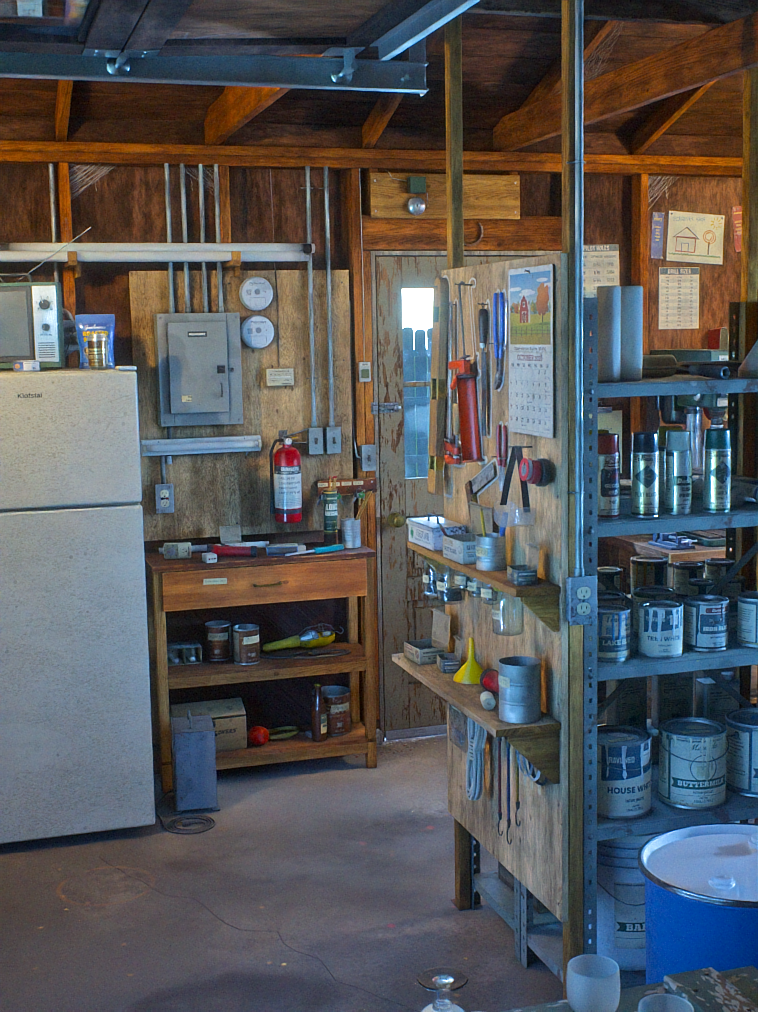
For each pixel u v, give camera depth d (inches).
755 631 132.08
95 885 166.34
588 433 122.07
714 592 145.65
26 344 178.59
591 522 123.22
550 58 197.97
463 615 147.89
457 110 145.50
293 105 203.29
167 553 200.26
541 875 130.91
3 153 193.81
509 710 124.51
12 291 177.65
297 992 138.35
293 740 207.97
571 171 118.20
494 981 139.91
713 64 155.10
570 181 118.28
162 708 197.72
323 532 218.75
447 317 146.81
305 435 211.54
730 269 235.62
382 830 182.92
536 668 124.27
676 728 134.71
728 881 96.74
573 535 122.43
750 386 126.75
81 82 189.49
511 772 136.91
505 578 127.04
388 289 213.69
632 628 141.70
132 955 147.32
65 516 173.69
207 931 152.90
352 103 204.80
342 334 211.43
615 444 125.52
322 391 211.53
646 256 226.59
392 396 215.99
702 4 151.13
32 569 173.21
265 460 210.06
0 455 170.34
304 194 211.28
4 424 170.04
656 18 149.65
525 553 130.23
